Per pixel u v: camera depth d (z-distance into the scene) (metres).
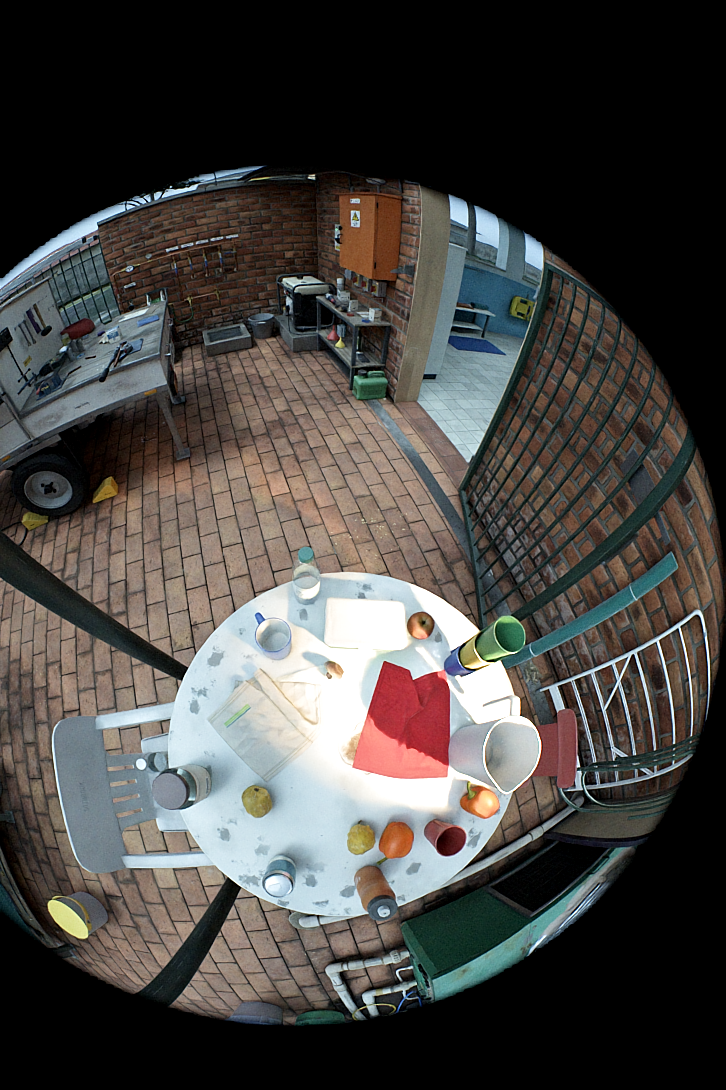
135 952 0.834
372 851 0.589
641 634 0.813
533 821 1.096
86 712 1.433
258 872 0.578
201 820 0.633
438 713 0.714
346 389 2.425
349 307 1.969
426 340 1.816
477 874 1.022
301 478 1.990
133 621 1.635
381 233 1.144
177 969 0.292
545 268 0.463
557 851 0.885
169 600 1.677
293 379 2.520
